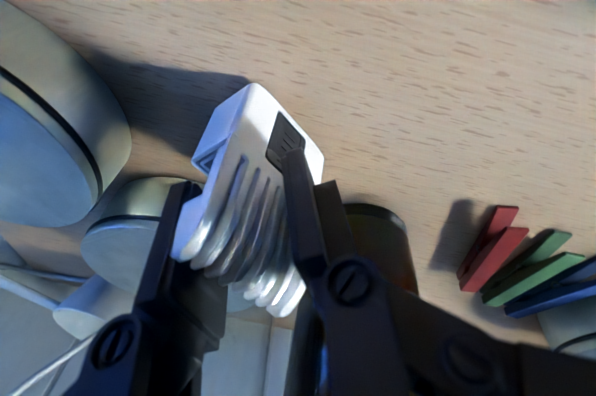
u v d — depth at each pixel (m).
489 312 0.236
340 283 0.059
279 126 0.118
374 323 0.052
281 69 0.114
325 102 0.122
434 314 0.055
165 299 0.068
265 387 0.286
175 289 0.069
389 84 0.113
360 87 0.115
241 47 0.110
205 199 0.078
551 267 0.158
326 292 0.058
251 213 0.087
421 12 0.095
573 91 0.107
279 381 0.292
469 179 0.141
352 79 0.114
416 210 0.161
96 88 0.123
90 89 0.121
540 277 0.167
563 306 0.199
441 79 0.109
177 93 0.127
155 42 0.113
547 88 0.107
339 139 0.134
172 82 0.124
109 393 0.055
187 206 0.083
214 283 0.089
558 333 0.200
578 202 0.143
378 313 0.053
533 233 0.163
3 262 0.286
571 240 0.163
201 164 0.105
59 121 0.107
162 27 0.108
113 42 0.115
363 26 0.100
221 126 0.104
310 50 0.108
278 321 0.308
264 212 0.092
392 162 0.140
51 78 0.108
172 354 0.067
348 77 0.113
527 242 0.169
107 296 0.223
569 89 0.106
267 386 0.287
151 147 0.152
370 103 0.120
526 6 0.090
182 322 0.072
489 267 0.166
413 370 0.050
